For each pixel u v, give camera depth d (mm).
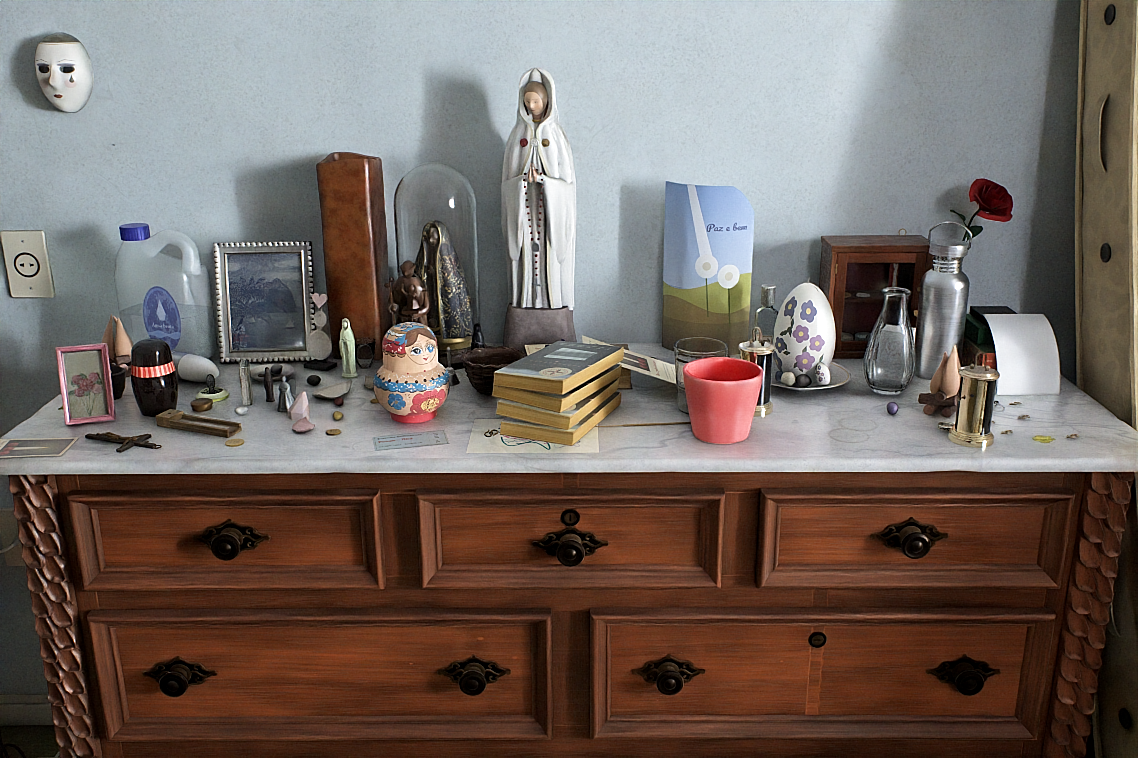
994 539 1501
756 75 1788
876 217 1864
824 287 1822
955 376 1546
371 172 1734
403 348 1504
